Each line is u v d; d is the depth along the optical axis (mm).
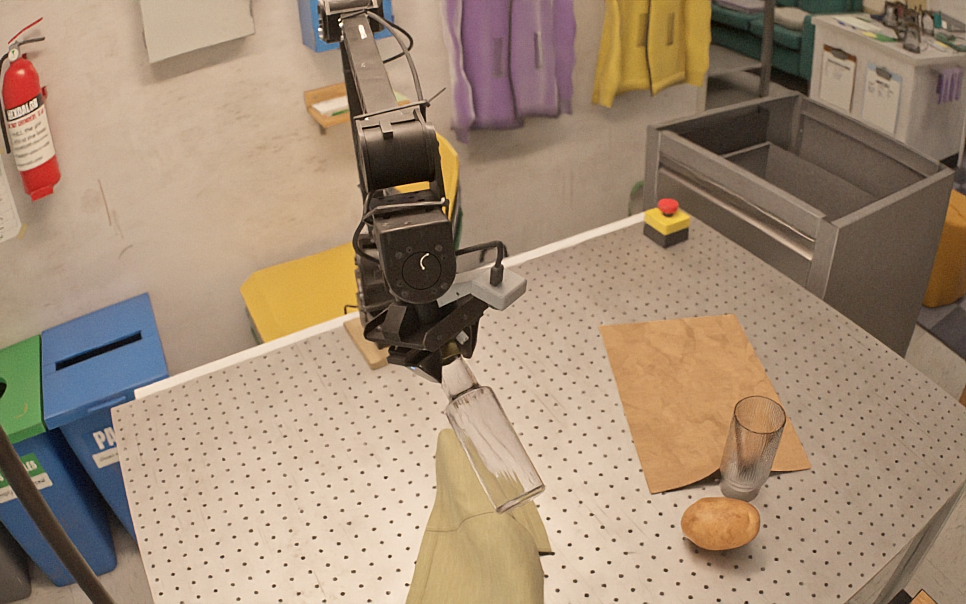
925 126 3241
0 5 1225
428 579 861
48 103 1442
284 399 1148
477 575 844
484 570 827
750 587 817
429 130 656
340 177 1962
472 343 771
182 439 1080
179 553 896
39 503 384
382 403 1132
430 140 653
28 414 1436
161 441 1073
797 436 1017
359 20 881
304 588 856
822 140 1992
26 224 1550
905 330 1842
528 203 2333
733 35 4866
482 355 1216
